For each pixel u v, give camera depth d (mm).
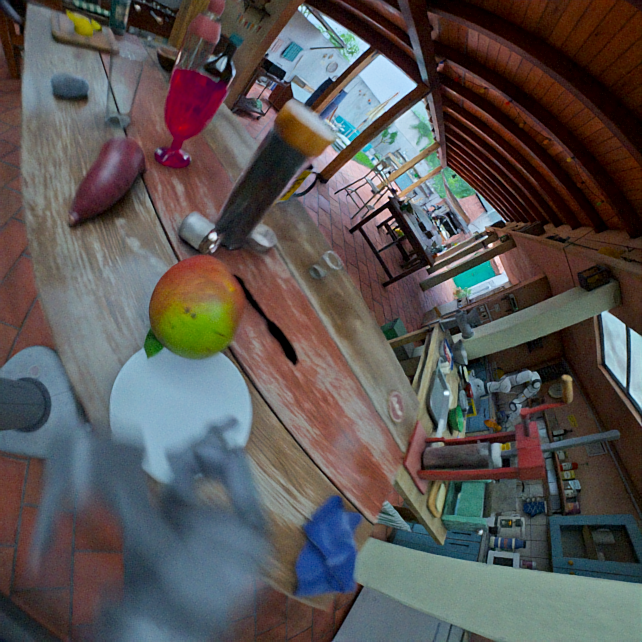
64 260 162
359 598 876
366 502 334
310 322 412
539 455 308
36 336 525
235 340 298
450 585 288
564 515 716
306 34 2654
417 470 561
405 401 547
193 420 215
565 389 285
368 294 2562
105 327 185
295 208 526
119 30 254
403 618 612
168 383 212
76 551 316
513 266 3856
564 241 1466
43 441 332
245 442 251
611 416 841
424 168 8646
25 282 518
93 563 330
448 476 477
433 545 1059
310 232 528
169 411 201
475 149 2740
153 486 159
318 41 2936
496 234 4029
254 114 2613
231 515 53
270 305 363
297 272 438
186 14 360
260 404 287
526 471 314
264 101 3187
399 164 8839
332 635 652
